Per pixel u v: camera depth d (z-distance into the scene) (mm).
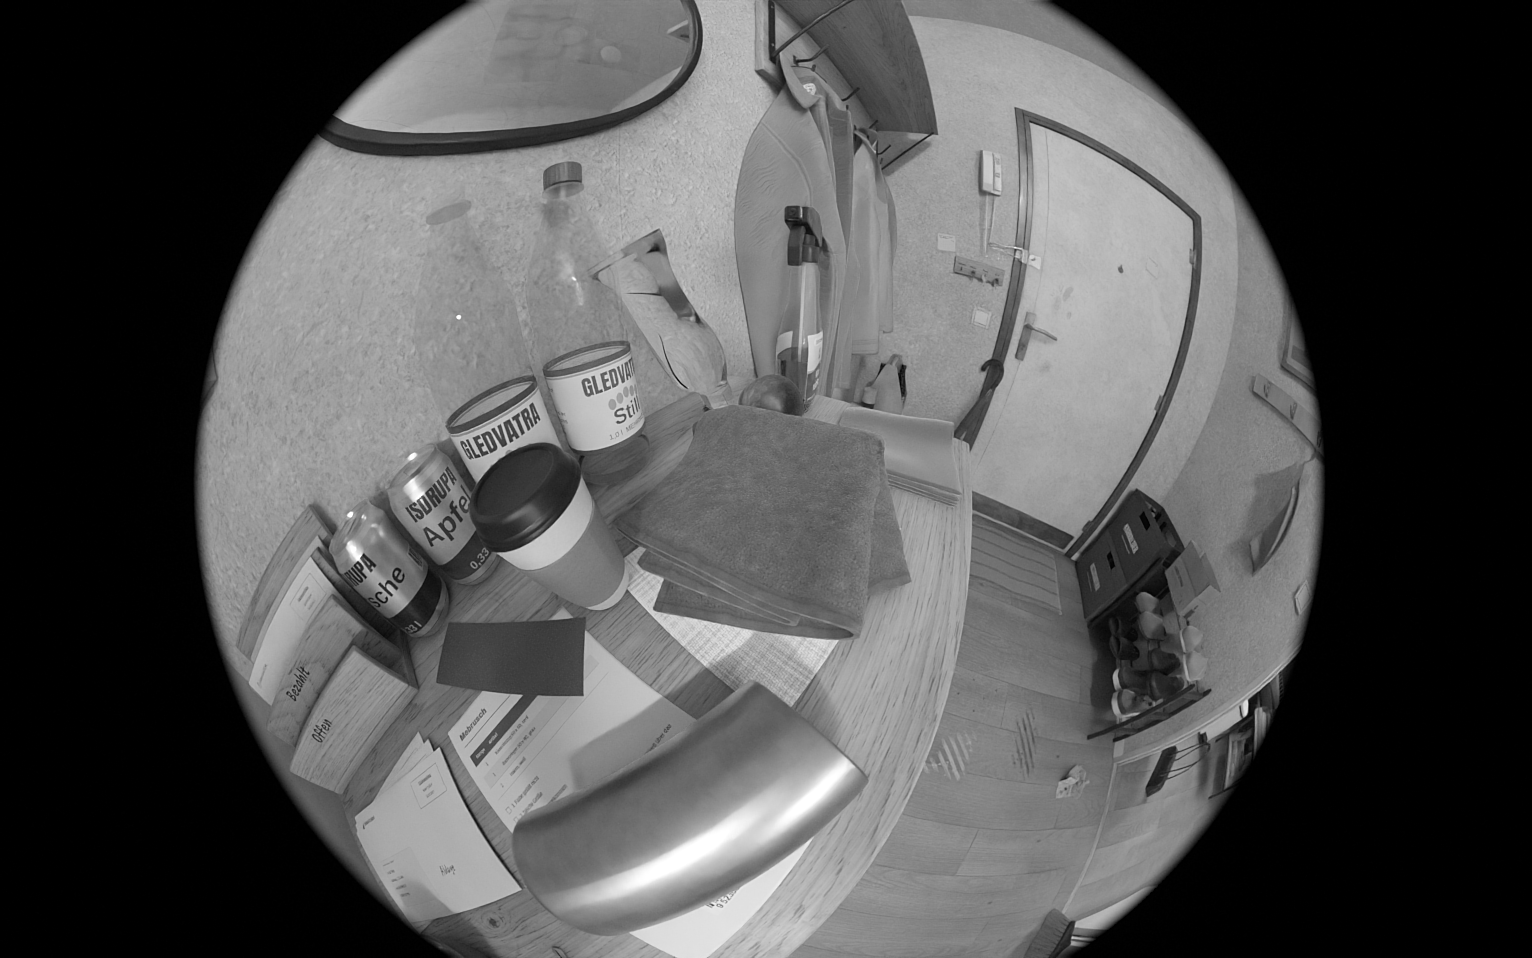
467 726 81
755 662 147
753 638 159
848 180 329
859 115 392
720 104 181
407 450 130
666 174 218
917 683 132
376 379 83
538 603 166
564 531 113
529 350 212
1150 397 452
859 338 820
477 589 164
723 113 197
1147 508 523
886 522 204
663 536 194
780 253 422
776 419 250
